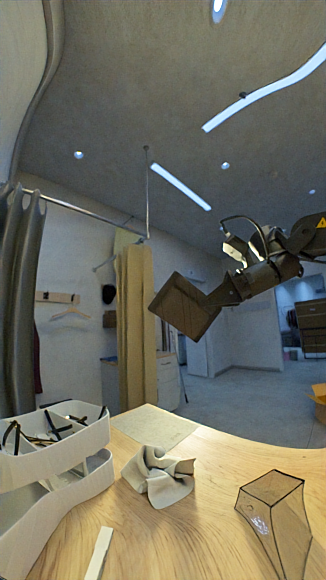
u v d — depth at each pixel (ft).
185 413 7.028
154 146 5.191
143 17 1.861
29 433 0.913
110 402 5.763
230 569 0.387
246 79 3.026
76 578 0.389
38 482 0.629
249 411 6.622
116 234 6.936
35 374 4.702
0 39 0.821
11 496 0.518
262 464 1.012
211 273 13.940
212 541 0.429
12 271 2.635
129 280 4.396
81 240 6.776
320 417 4.719
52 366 5.295
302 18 1.949
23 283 2.269
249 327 13.375
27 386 2.412
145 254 4.674
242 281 0.885
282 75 2.616
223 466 1.082
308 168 5.744
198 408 7.411
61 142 4.649
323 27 2.026
